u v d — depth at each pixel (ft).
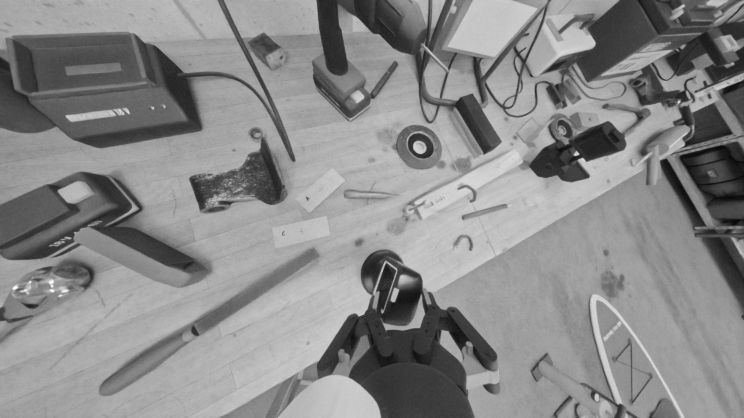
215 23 1.071
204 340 0.831
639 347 5.152
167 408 0.760
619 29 1.740
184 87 0.964
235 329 0.866
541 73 1.736
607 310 5.130
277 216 1.008
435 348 0.407
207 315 0.812
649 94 2.245
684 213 7.230
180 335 0.769
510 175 1.492
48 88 0.724
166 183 0.915
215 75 1.022
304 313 0.947
